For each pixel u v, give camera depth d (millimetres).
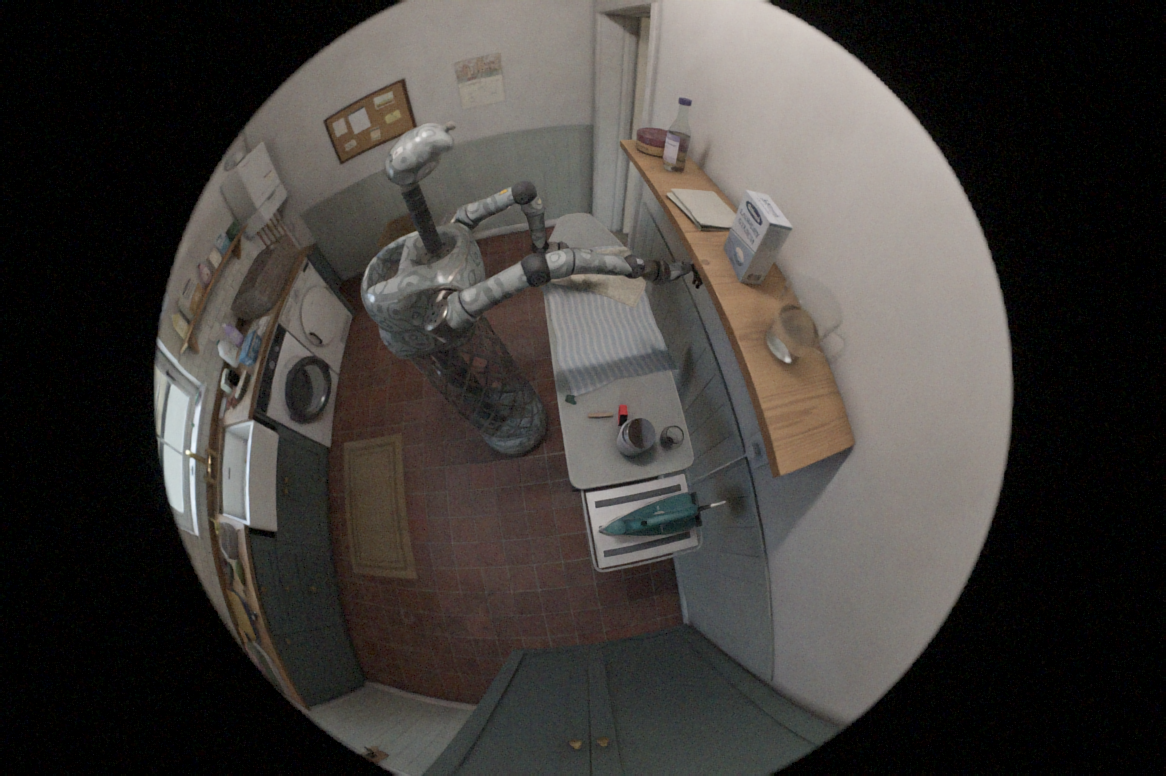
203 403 756
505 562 1556
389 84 940
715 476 1007
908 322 243
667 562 1553
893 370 289
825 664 310
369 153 1416
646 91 762
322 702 434
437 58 905
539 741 436
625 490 900
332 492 1655
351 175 1511
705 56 396
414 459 1784
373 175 1605
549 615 1431
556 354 1058
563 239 1291
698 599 1196
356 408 1915
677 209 593
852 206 283
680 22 354
